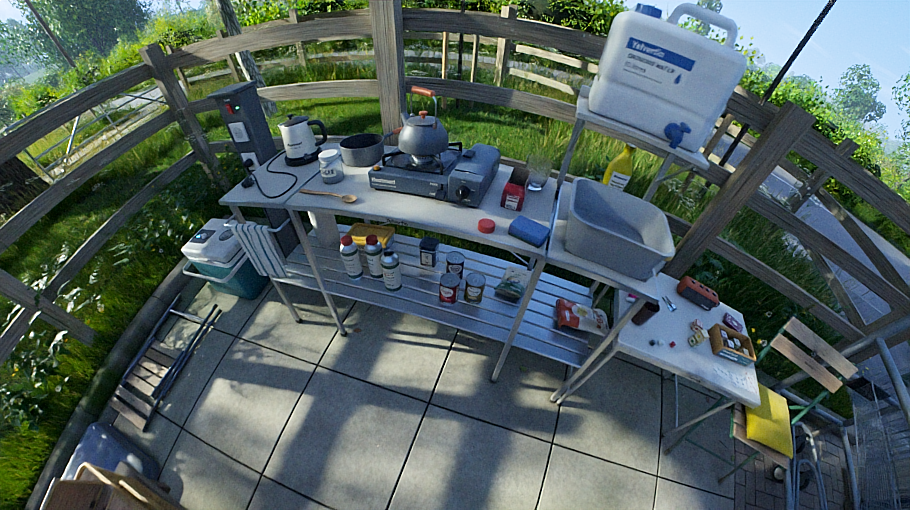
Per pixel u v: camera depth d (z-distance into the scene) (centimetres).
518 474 125.9
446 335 152.6
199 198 179.6
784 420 86.3
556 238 72.0
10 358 93.3
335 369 142.6
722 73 31.5
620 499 122.0
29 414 97.9
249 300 159.4
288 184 81.2
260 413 131.7
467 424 134.2
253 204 78.1
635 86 41.7
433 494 121.4
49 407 108.5
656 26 30.1
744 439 89.1
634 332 85.6
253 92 72.4
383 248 118.0
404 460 126.8
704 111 39.3
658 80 38.5
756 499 120.5
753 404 79.2
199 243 127.6
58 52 1302.1
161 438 122.7
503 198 73.8
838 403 139.2
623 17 31.3
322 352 146.2
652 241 67.8
